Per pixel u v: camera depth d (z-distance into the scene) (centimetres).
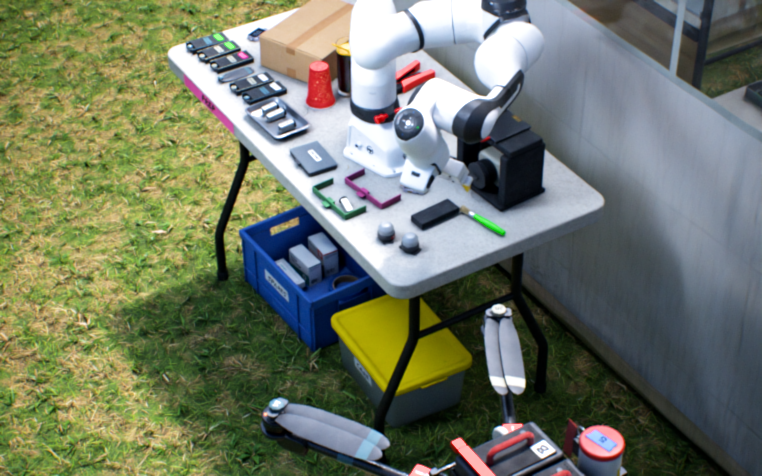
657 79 360.5
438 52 446.8
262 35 409.7
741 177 346.3
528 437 258.1
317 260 453.2
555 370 427.4
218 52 417.8
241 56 416.0
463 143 367.8
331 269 458.2
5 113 530.3
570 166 406.2
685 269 377.4
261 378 425.8
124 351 435.1
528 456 258.1
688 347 388.1
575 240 417.0
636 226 389.2
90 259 466.0
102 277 460.9
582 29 380.0
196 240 474.5
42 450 405.5
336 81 409.2
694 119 353.7
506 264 455.8
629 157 381.3
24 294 453.2
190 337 439.4
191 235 476.5
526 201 366.9
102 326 443.6
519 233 357.2
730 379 377.4
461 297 452.2
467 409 415.6
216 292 454.9
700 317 378.9
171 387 423.4
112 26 575.7
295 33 410.4
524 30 341.6
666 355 398.1
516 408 414.2
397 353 409.2
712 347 379.1
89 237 476.1
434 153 324.4
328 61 404.0
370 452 270.6
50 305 451.1
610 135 385.1
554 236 361.3
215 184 497.4
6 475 398.9
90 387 421.8
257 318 445.6
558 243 425.2
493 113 319.8
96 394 421.7
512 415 283.5
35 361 432.3
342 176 375.5
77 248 471.7
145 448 405.5
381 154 375.1
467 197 368.3
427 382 401.4
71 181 499.2
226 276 458.5
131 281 459.3
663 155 368.6
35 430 411.3
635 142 376.9
